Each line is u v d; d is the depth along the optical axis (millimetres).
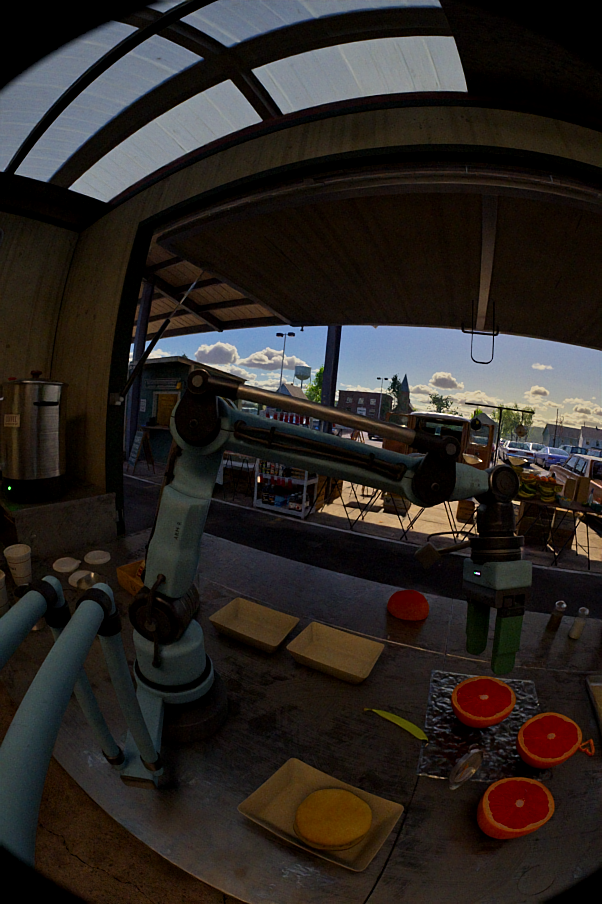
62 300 1173
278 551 3370
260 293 1458
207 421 314
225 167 731
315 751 371
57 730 68
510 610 299
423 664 589
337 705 474
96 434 1053
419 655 619
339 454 341
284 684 518
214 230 895
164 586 353
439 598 874
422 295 1263
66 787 563
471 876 120
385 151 520
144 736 214
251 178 666
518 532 4128
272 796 275
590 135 296
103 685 414
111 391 960
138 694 341
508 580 307
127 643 544
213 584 853
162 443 7539
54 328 1184
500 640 294
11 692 299
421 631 711
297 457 341
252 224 864
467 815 230
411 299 1327
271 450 339
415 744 382
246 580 902
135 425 7604
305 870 165
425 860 167
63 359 1160
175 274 7002
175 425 328
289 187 3856
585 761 252
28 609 135
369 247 953
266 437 336
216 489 5596
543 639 636
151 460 6328
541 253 721
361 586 932
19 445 714
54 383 771
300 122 610
